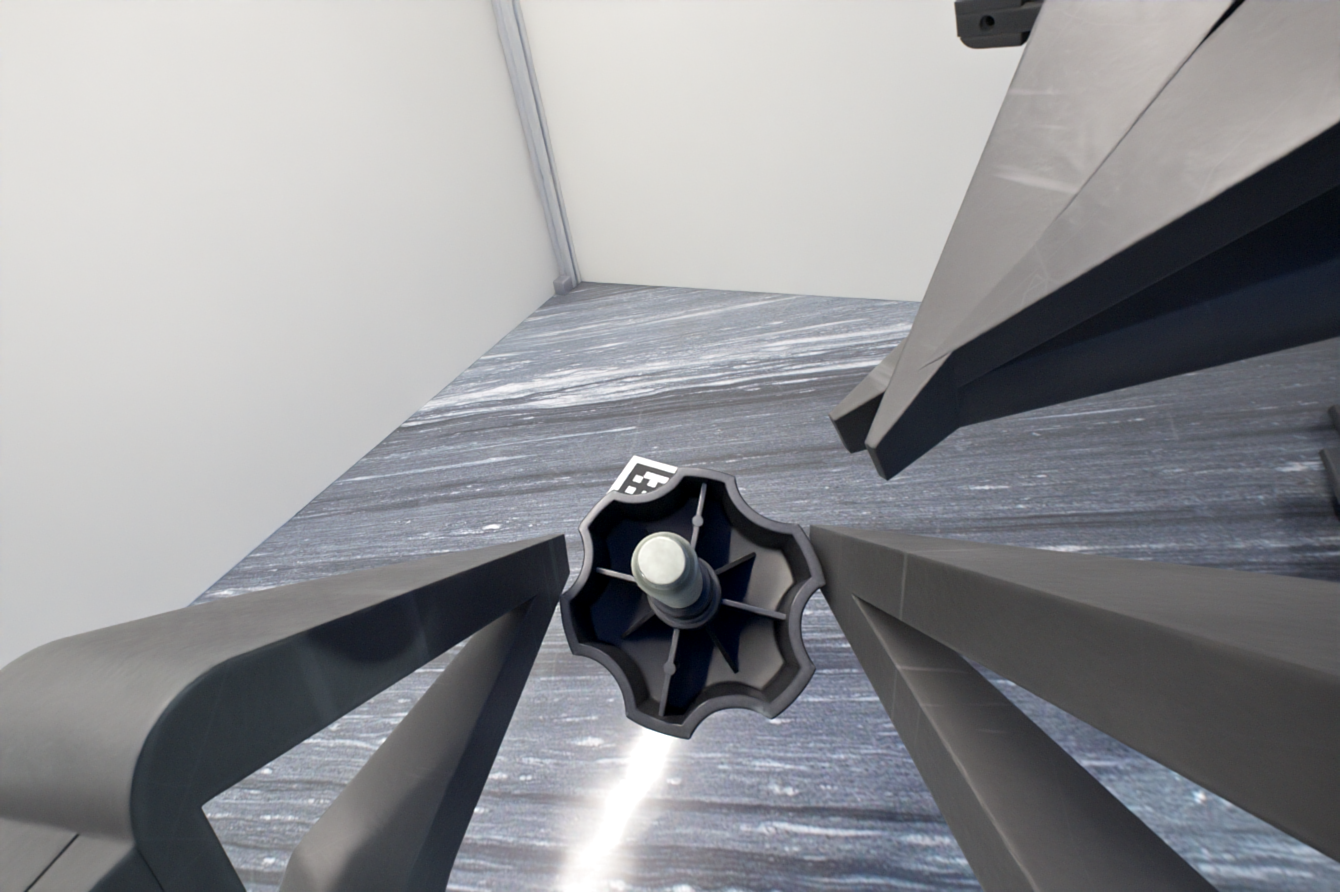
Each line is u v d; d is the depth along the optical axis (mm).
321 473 645
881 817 286
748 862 285
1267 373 442
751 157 641
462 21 638
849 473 471
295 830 355
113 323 439
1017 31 97
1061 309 50
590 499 526
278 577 552
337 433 648
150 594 520
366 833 56
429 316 719
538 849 313
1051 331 53
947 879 261
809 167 612
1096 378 58
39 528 435
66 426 432
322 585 56
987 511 409
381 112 584
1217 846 248
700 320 745
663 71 630
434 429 699
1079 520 385
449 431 686
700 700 84
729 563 94
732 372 631
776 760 318
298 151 523
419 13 589
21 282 389
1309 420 400
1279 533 345
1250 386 437
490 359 813
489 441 646
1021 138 54
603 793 327
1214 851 247
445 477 613
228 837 363
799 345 640
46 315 405
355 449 677
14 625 439
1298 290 50
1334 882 231
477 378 777
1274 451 389
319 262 571
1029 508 402
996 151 55
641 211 784
